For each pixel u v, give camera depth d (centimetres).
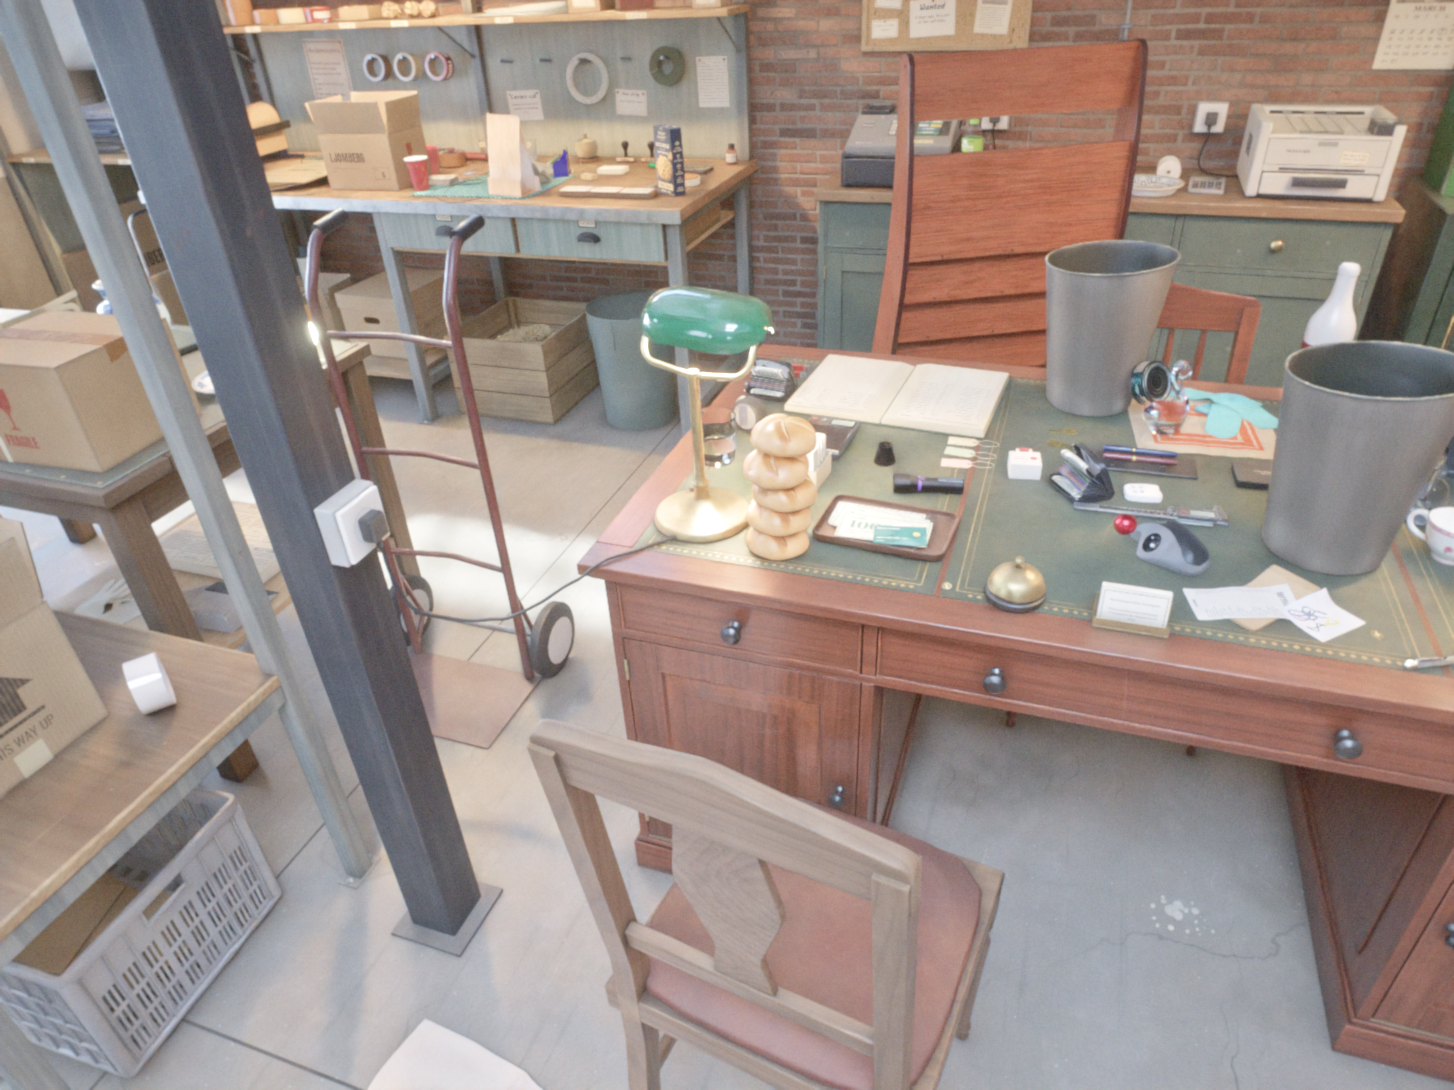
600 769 89.6
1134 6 294.7
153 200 108.7
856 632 143.8
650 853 190.8
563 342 374.0
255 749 228.9
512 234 323.2
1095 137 317.8
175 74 100.1
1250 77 294.4
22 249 421.0
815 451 165.3
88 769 147.1
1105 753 214.9
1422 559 142.0
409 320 361.1
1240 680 122.7
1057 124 319.8
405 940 182.4
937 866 136.6
